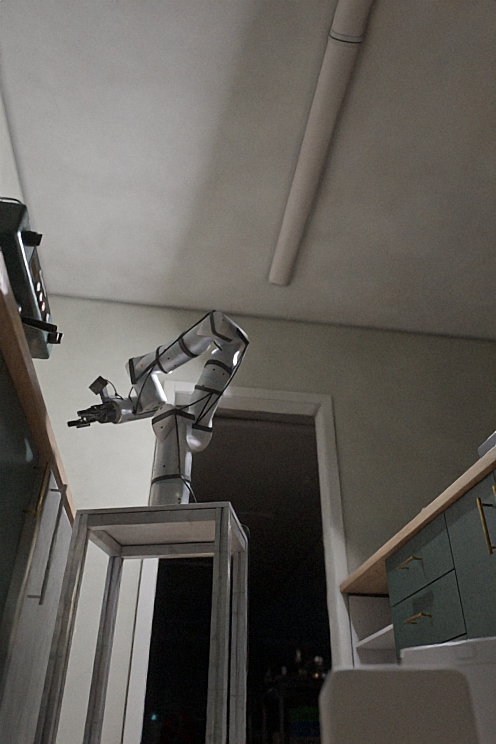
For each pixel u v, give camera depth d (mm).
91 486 3092
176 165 2966
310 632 13897
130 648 2670
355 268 3567
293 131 2796
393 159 2919
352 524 3184
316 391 3670
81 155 2924
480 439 3640
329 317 3966
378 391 3743
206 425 2016
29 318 1630
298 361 3790
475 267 3549
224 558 1523
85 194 3127
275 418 5165
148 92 2640
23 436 1440
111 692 2554
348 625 2858
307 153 2829
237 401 3597
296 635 14262
